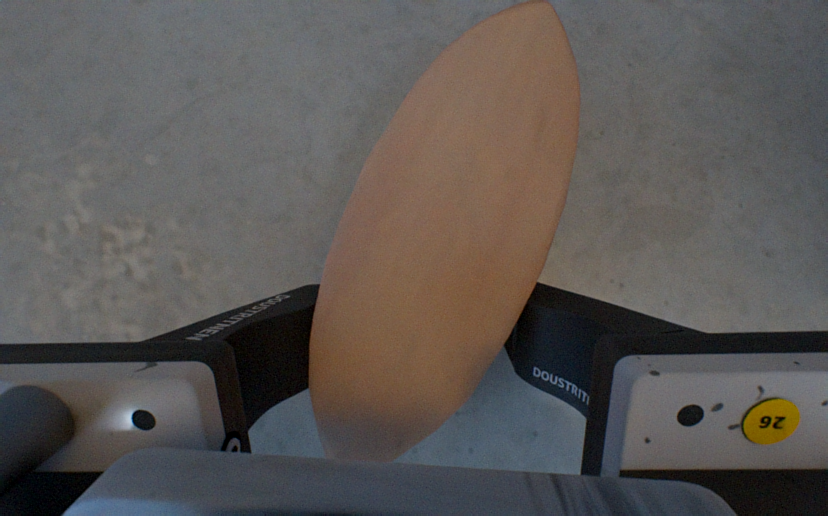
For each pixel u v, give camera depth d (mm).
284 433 126
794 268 138
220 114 145
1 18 151
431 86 104
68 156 142
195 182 141
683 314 134
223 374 53
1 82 147
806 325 134
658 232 139
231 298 134
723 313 135
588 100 148
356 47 151
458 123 102
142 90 147
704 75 151
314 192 141
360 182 99
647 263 137
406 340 92
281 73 149
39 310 132
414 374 91
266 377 94
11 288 133
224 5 154
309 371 92
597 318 85
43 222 137
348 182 141
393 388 90
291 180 141
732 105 149
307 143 144
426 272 95
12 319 131
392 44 151
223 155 143
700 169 144
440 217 98
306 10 154
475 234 97
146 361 50
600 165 144
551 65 106
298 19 153
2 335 130
